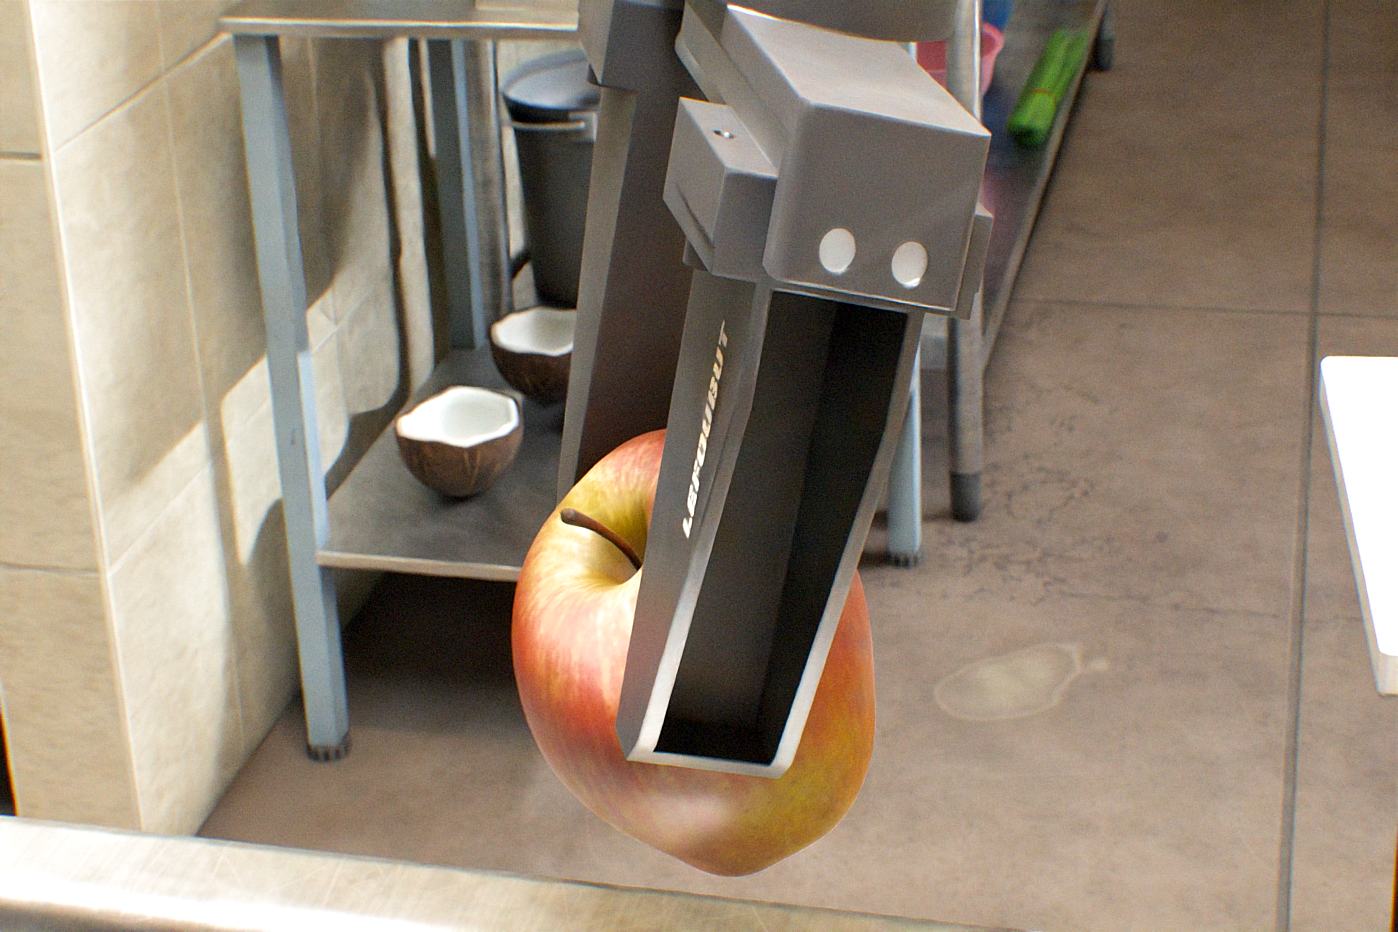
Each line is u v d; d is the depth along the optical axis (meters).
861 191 0.306
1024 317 3.094
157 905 0.457
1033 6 3.660
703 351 0.342
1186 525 2.573
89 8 1.899
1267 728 2.216
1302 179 3.488
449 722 2.301
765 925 0.440
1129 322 3.062
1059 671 2.324
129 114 1.971
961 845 2.080
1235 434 2.761
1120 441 2.761
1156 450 2.735
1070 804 2.125
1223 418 2.800
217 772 2.192
